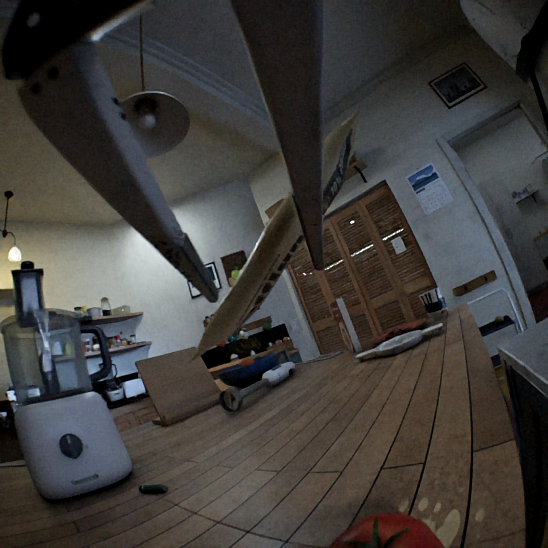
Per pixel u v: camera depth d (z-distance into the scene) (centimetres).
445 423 22.1
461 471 14.0
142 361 84.0
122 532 16.0
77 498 23.4
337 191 16.2
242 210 336.5
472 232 202.4
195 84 169.8
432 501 12.5
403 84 230.3
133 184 9.3
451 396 27.1
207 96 184.2
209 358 282.7
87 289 268.8
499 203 343.6
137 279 302.5
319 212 11.3
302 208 11.1
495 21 12.0
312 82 7.8
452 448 17.5
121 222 321.1
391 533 7.3
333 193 15.5
